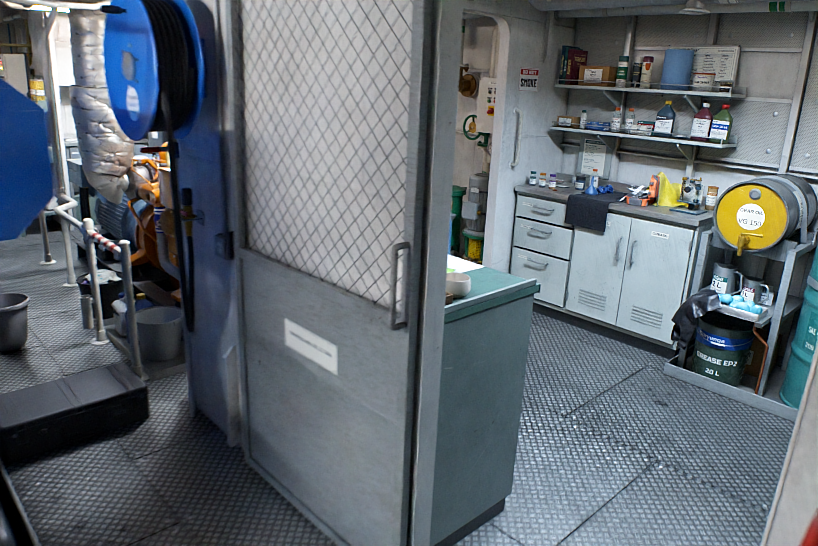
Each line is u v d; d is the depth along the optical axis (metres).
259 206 2.165
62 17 5.916
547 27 4.104
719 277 3.392
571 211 3.958
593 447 2.779
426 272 1.593
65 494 2.298
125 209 4.645
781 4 3.158
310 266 1.990
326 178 1.840
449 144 1.532
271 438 2.348
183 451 2.613
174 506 2.273
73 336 3.678
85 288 3.833
